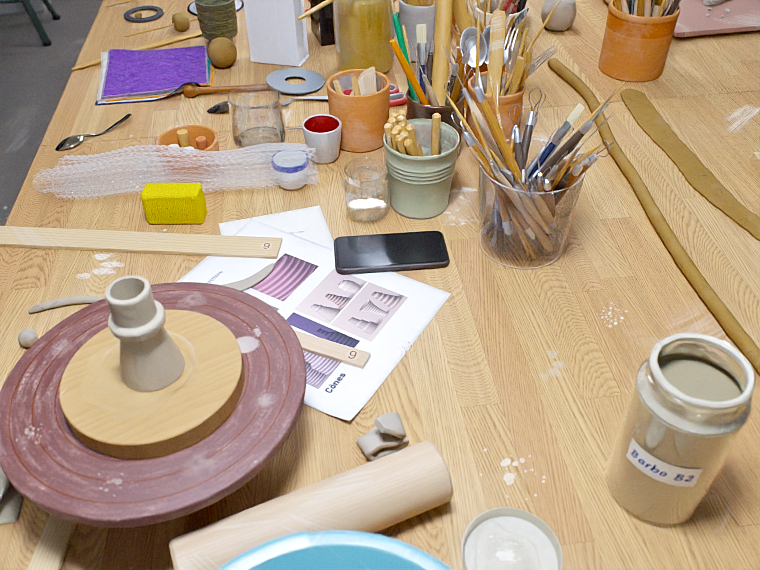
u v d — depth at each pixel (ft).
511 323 2.855
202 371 2.178
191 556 1.940
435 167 3.170
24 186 3.651
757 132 3.921
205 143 3.640
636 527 2.190
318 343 2.763
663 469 2.012
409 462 2.149
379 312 2.914
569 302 2.940
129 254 3.224
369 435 2.396
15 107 9.856
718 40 4.828
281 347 2.346
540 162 3.088
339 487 2.091
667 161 3.720
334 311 2.922
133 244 3.244
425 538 2.175
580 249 3.194
